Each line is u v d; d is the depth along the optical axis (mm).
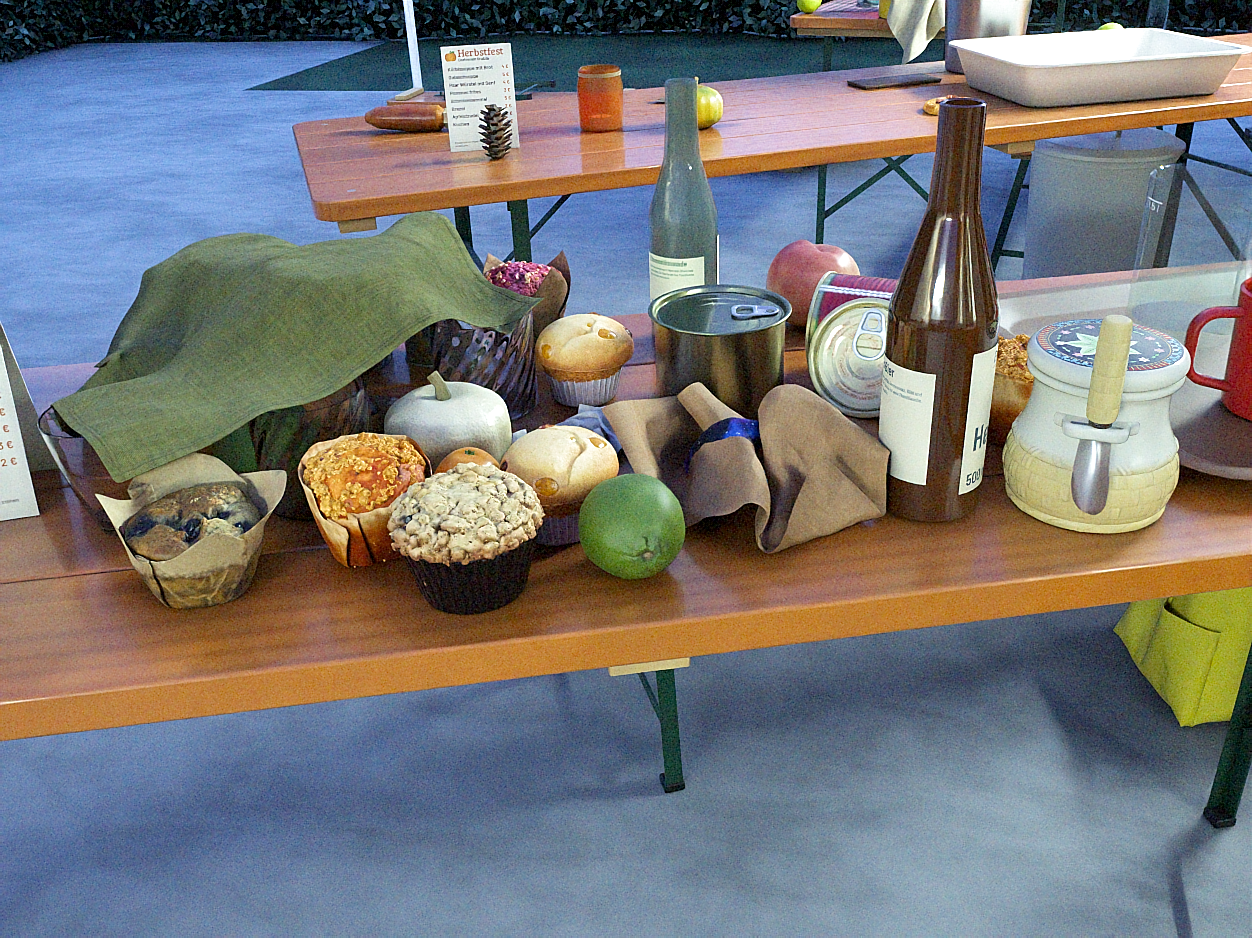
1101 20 7987
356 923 1412
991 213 4056
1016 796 1559
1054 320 1025
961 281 658
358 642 640
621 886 1449
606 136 1804
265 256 890
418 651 631
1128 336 634
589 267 3682
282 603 677
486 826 1548
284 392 752
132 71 8043
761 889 1436
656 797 1585
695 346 829
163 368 782
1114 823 1509
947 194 648
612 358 875
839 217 4081
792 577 681
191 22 9700
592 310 3326
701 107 1787
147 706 620
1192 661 1621
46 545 747
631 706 1758
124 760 1691
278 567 713
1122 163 2331
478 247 3924
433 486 659
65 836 1559
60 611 678
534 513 652
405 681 637
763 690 1780
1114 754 1624
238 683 622
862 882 1439
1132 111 1828
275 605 675
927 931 1370
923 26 2871
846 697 1757
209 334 795
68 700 610
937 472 708
